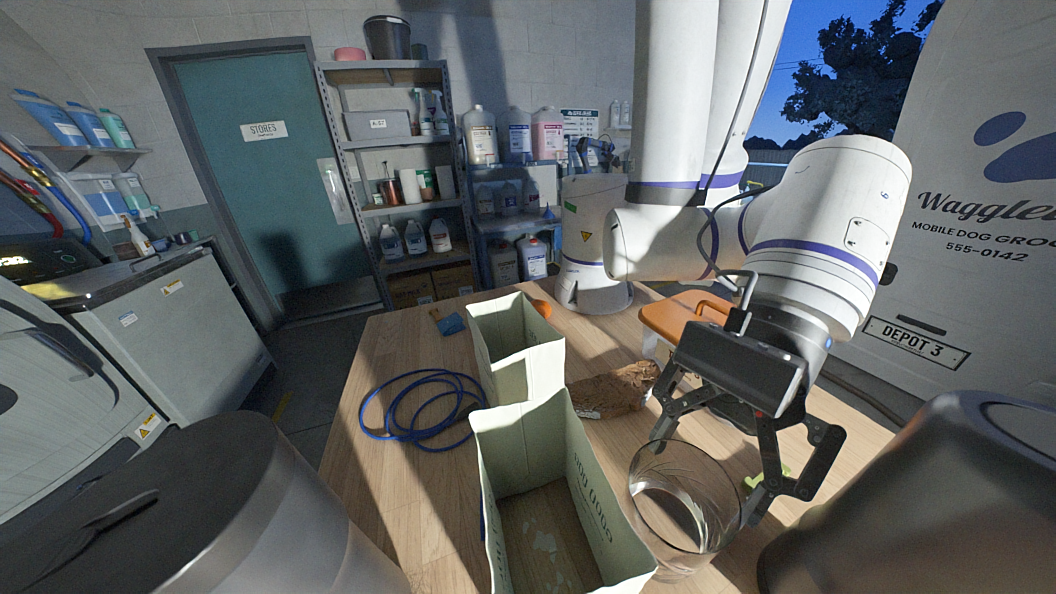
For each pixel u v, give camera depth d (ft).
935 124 2.851
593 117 7.880
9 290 1.723
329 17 4.788
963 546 0.254
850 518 0.385
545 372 0.909
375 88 5.641
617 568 0.493
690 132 0.837
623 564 0.463
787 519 0.694
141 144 4.235
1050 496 0.213
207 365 3.475
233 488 0.261
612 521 0.479
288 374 5.187
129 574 0.184
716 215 0.981
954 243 2.937
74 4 3.347
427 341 1.668
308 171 5.987
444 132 5.772
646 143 0.905
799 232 0.617
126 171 4.203
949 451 0.267
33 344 1.706
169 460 0.281
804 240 0.603
